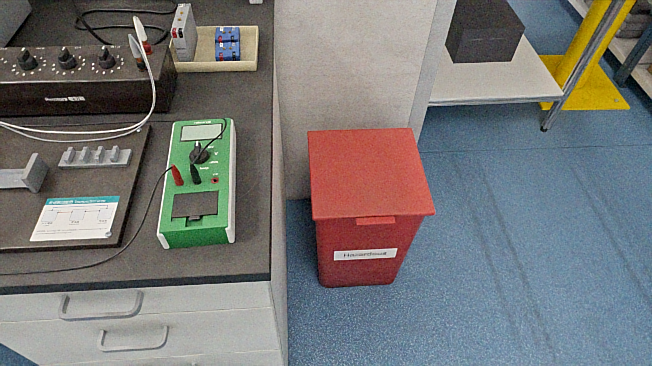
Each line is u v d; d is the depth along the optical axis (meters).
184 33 0.763
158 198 0.621
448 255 1.541
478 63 1.903
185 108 0.745
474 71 1.865
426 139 1.913
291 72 1.210
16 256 0.556
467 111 2.040
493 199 1.708
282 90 1.257
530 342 1.350
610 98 2.109
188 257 0.561
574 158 1.862
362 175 1.148
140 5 0.957
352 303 1.417
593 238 1.603
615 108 2.069
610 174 1.808
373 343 1.336
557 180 1.780
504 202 1.700
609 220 1.657
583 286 1.477
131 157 0.654
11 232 0.565
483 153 1.867
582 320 1.400
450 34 1.910
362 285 1.448
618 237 1.608
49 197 0.602
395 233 1.171
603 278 1.499
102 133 0.684
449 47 1.930
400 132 1.257
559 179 1.783
